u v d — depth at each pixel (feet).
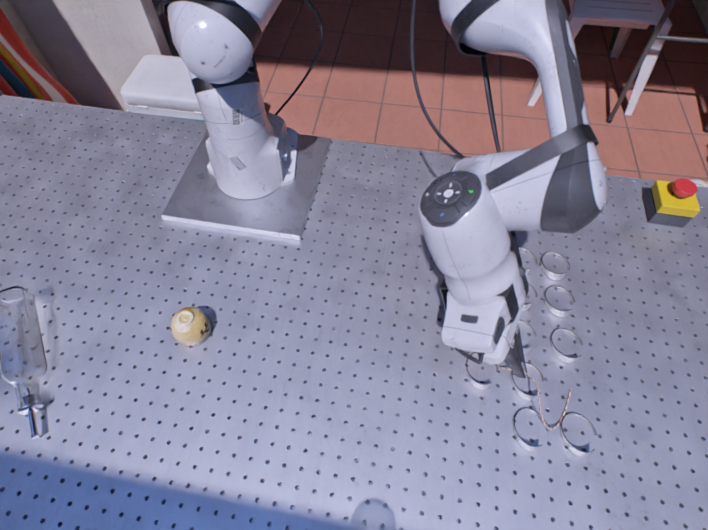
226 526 2.008
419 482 2.109
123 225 2.916
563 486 2.105
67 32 6.234
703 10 8.892
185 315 2.391
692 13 9.061
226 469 2.134
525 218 1.674
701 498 2.084
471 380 2.339
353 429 2.236
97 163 3.216
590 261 2.791
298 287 2.675
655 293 2.692
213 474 2.122
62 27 6.181
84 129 3.407
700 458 2.177
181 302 2.637
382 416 2.272
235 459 2.158
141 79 5.878
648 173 6.662
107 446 2.186
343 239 2.869
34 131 3.390
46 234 2.872
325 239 2.868
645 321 2.571
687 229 2.932
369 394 2.332
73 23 6.106
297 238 2.841
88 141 3.337
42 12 6.039
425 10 9.070
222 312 2.582
